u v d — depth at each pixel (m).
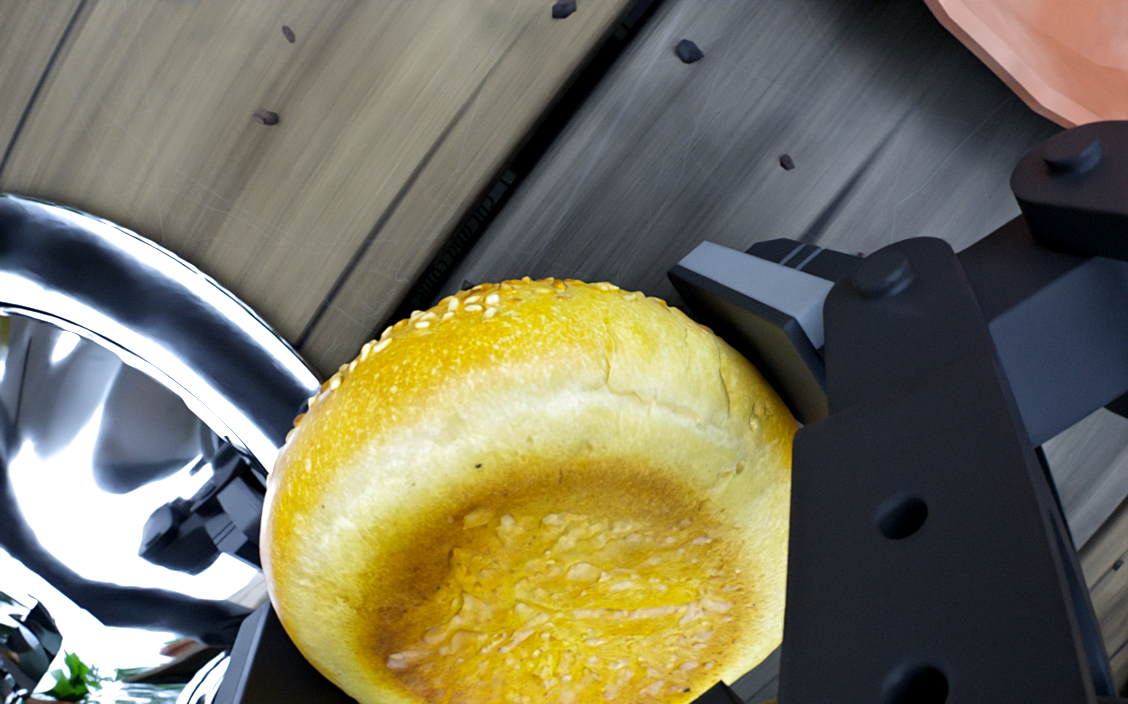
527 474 0.069
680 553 0.080
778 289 0.070
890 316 0.052
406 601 0.075
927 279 0.052
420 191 0.099
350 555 0.071
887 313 0.052
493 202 0.210
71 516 0.098
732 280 0.079
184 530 0.105
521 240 0.103
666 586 0.083
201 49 0.089
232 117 0.093
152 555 0.103
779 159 0.102
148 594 0.104
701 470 0.073
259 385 0.104
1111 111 0.084
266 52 0.090
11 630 0.095
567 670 0.089
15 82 0.087
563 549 0.077
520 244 0.103
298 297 0.103
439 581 0.075
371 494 0.069
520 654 0.086
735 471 0.075
